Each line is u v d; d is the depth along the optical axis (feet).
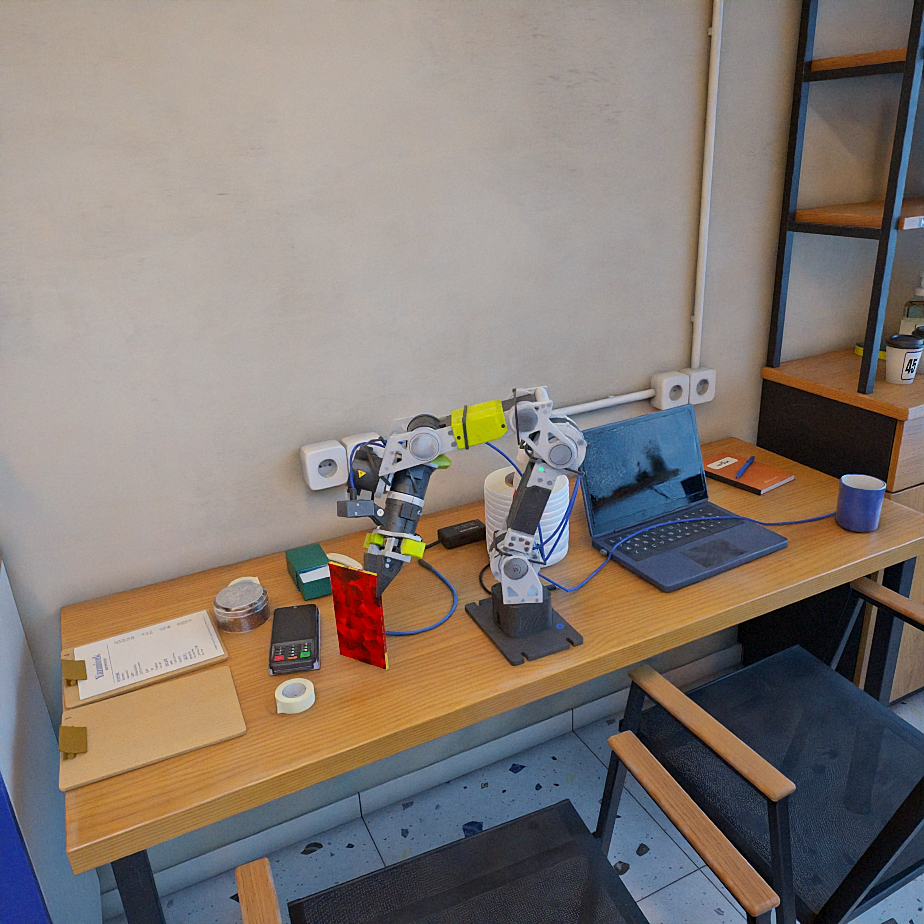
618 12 5.026
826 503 5.440
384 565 3.694
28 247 3.998
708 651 7.496
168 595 4.697
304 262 4.640
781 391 6.492
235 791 3.244
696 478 5.374
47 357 4.194
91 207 4.066
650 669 4.324
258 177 4.380
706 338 6.233
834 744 4.715
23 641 4.492
